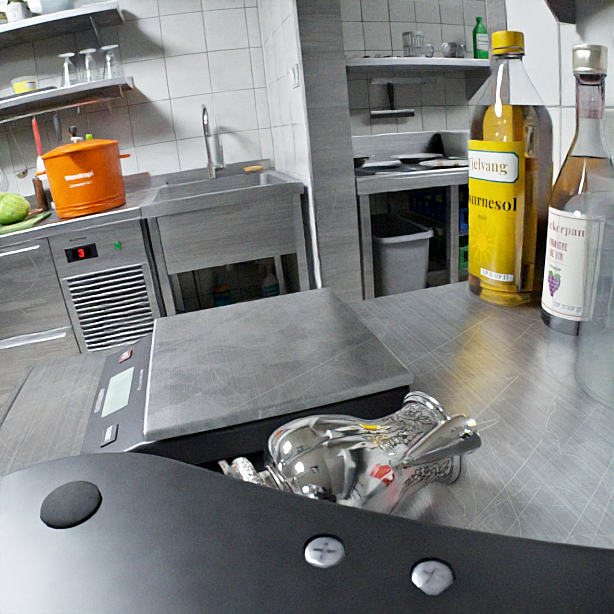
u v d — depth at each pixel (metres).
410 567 0.054
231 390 0.301
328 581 0.054
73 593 0.052
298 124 1.642
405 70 2.144
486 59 2.123
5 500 0.069
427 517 0.235
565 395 0.319
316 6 1.356
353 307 0.518
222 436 0.284
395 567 0.055
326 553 0.058
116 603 0.051
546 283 0.412
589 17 0.383
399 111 2.234
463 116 2.375
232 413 0.277
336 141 1.552
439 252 2.175
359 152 2.304
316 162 1.563
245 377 0.316
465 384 0.352
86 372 0.432
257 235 1.697
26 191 1.963
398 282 1.940
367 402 0.302
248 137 2.152
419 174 1.681
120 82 1.671
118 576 0.055
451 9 2.126
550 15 0.434
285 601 0.051
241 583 0.054
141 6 1.789
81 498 0.069
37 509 0.067
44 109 1.850
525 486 0.244
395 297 0.534
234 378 0.316
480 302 0.496
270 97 2.026
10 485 0.072
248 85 2.056
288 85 1.665
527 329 0.425
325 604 0.051
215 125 2.090
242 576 0.055
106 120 1.949
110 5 1.539
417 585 0.052
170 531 0.063
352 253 1.726
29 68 1.759
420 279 1.963
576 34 0.408
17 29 1.486
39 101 1.652
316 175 1.581
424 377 0.369
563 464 0.255
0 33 1.469
